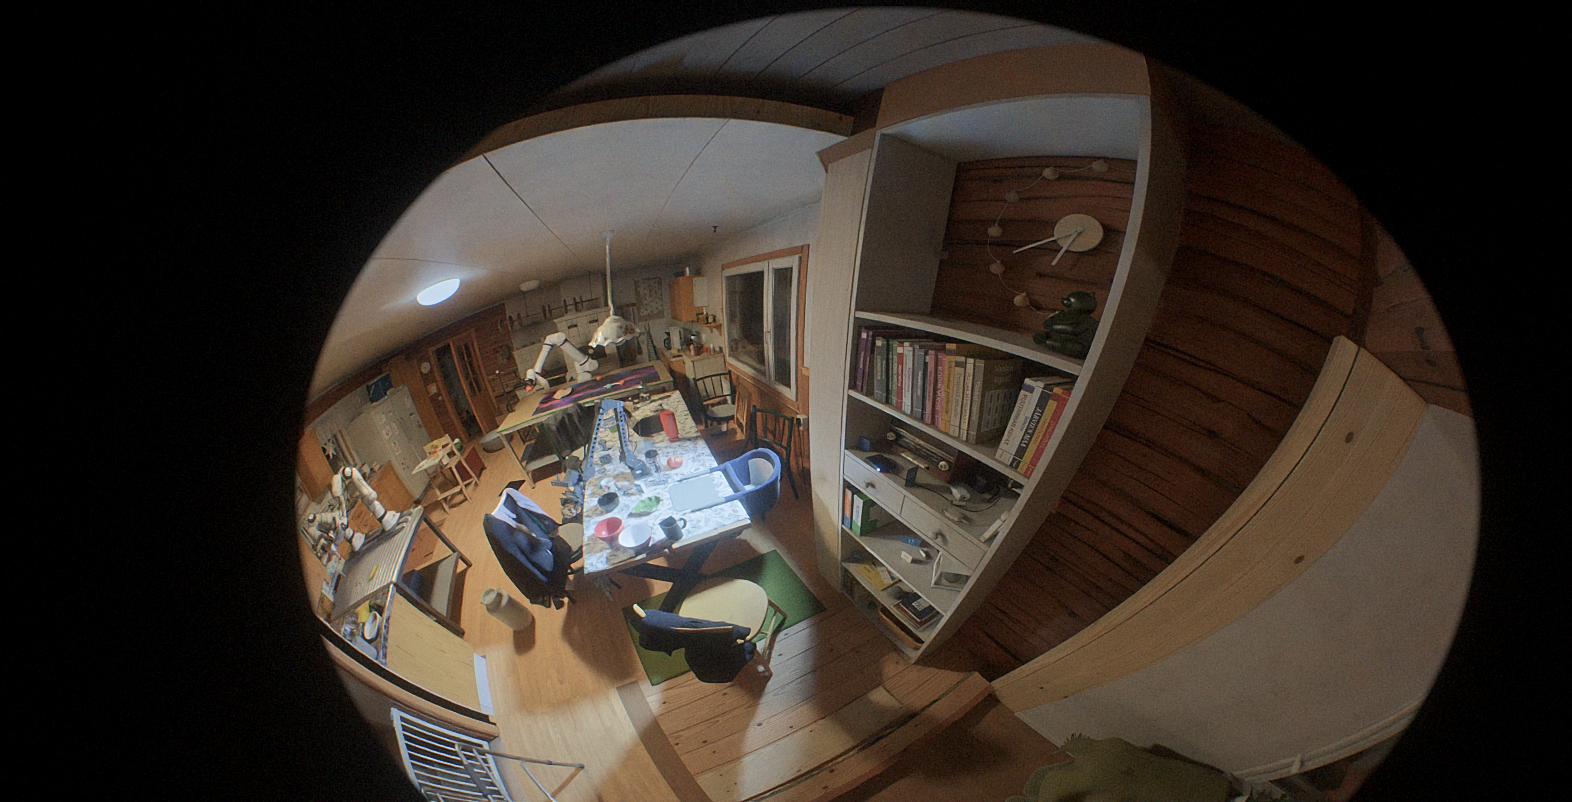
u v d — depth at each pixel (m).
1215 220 0.255
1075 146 0.290
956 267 0.821
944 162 0.527
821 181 0.833
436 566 1.049
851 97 0.302
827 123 0.373
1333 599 0.264
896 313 0.806
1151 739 0.719
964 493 0.965
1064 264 0.590
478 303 1.457
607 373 3.001
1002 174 0.512
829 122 0.372
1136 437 0.689
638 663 1.326
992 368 0.649
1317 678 0.255
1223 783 0.342
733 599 1.365
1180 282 0.418
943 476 1.027
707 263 2.716
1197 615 0.565
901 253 0.734
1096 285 0.576
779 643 1.617
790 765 1.033
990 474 1.004
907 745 1.143
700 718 1.162
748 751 1.069
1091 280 0.570
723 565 2.012
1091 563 0.921
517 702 0.812
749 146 0.438
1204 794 0.333
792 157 0.565
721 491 1.562
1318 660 0.268
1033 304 0.717
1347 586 0.235
